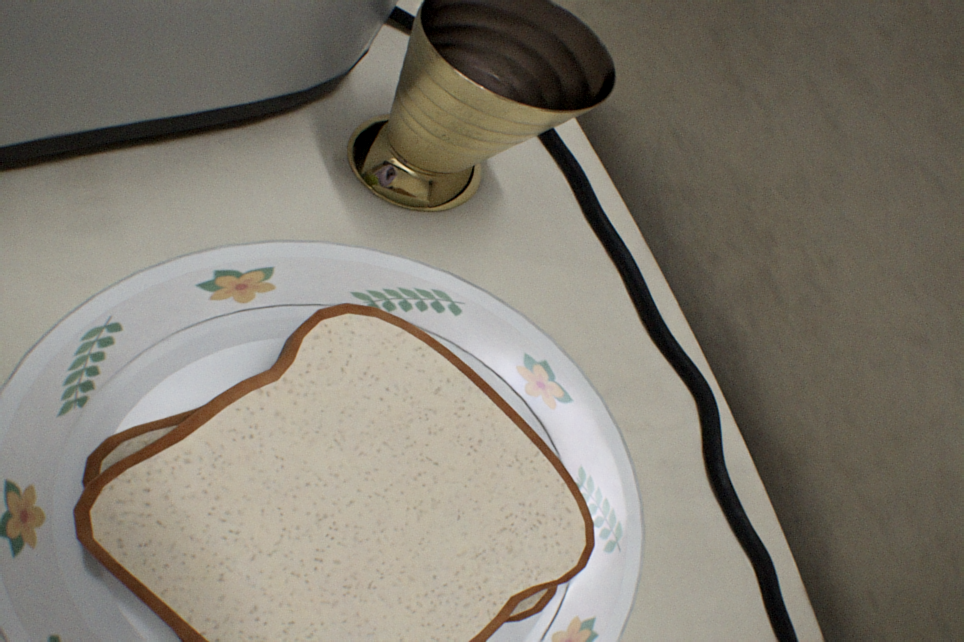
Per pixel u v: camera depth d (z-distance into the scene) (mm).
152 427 153
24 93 145
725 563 228
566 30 195
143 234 188
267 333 189
